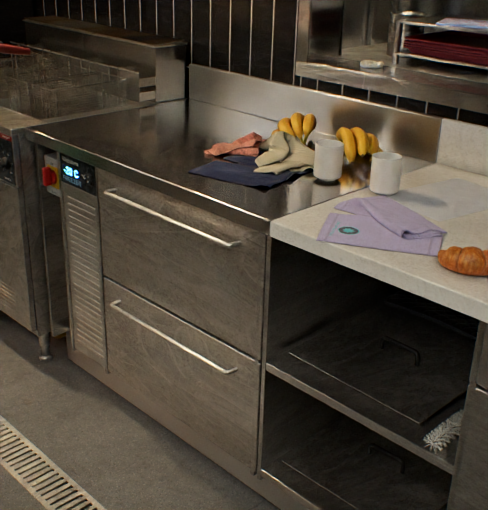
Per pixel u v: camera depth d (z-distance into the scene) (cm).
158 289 217.6
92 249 239.3
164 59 275.1
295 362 192.0
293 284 189.9
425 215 177.9
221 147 217.8
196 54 281.0
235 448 211.5
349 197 188.3
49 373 274.5
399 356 193.6
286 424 207.8
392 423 169.6
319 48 245.1
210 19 270.9
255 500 217.2
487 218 177.3
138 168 205.5
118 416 252.0
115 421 249.4
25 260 259.0
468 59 226.9
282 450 210.5
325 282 199.9
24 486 220.0
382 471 204.1
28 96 268.0
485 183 201.5
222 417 212.0
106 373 253.5
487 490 152.4
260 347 191.8
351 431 219.7
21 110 274.8
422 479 201.6
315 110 244.3
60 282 269.4
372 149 211.0
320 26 242.1
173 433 244.4
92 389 265.9
